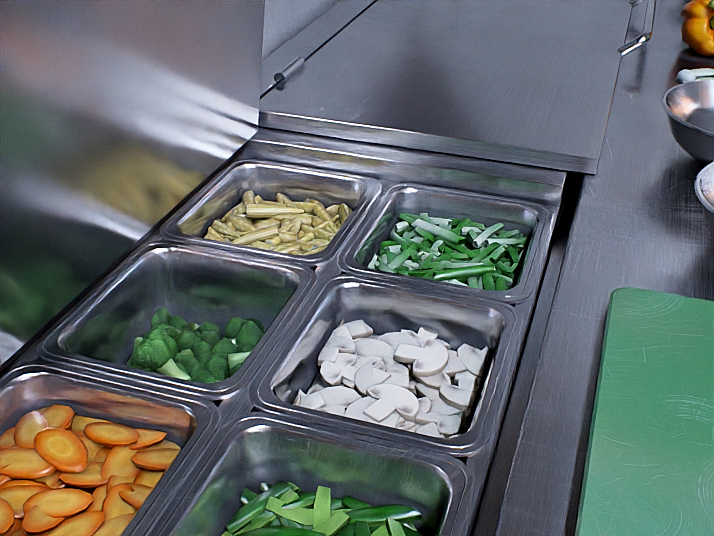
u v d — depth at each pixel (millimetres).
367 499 547
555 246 790
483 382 683
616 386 535
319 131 889
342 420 556
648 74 1071
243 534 523
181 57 689
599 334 607
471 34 1134
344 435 544
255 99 866
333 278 698
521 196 824
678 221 749
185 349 711
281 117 894
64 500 520
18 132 515
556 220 798
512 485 484
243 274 723
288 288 713
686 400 525
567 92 956
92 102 583
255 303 730
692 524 443
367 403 605
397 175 854
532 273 710
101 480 540
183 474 514
